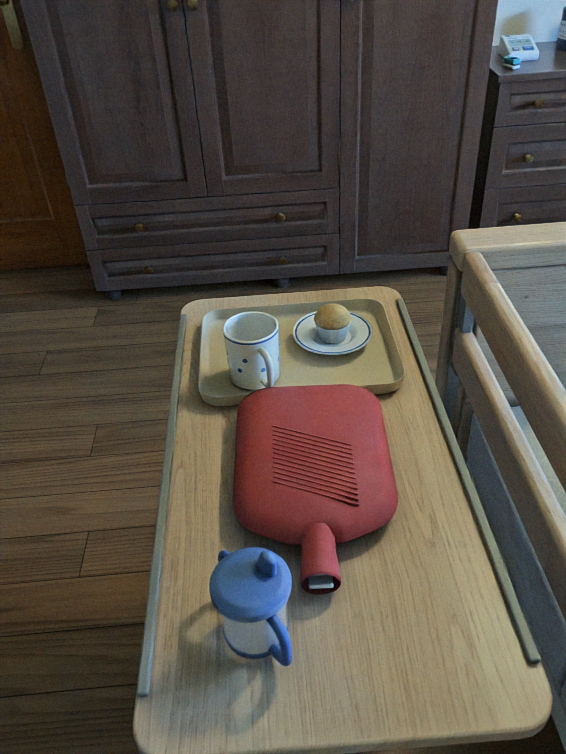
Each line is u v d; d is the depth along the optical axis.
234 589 0.643
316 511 0.775
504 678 0.659
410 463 0.889
